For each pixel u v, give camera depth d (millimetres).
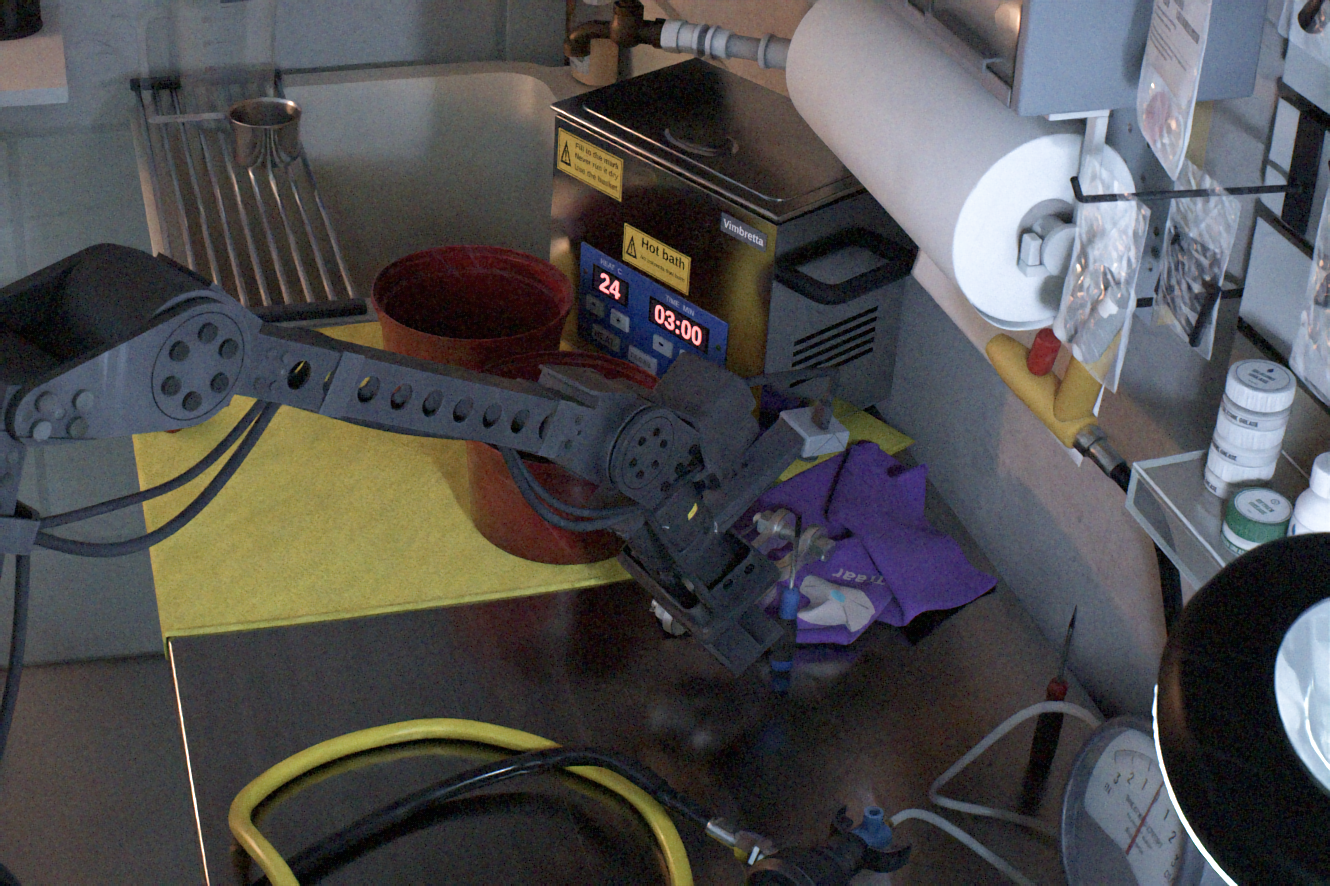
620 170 1672
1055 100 1097
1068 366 1184
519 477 1212
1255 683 553
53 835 2460
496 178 2494
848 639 1408
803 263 1564
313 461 1644
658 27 1879
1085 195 1053
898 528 1508
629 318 1705
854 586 1451
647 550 1293
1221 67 1110
